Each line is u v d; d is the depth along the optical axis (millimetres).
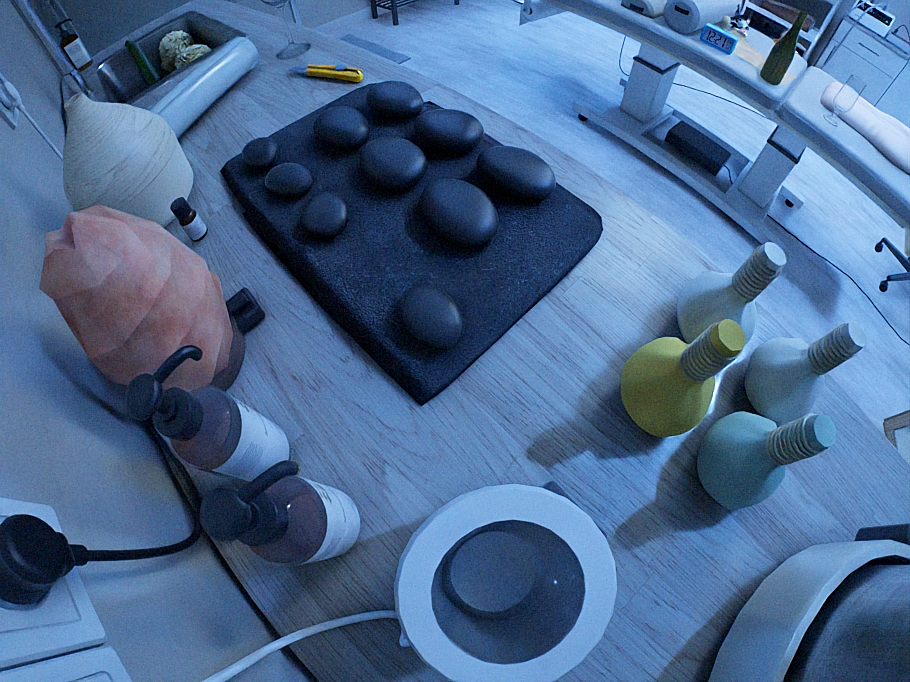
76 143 311
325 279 384
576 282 392
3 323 201
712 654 234
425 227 406
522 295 376
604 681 235
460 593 250
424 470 319
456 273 383
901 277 1329
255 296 395
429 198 387
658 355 290
